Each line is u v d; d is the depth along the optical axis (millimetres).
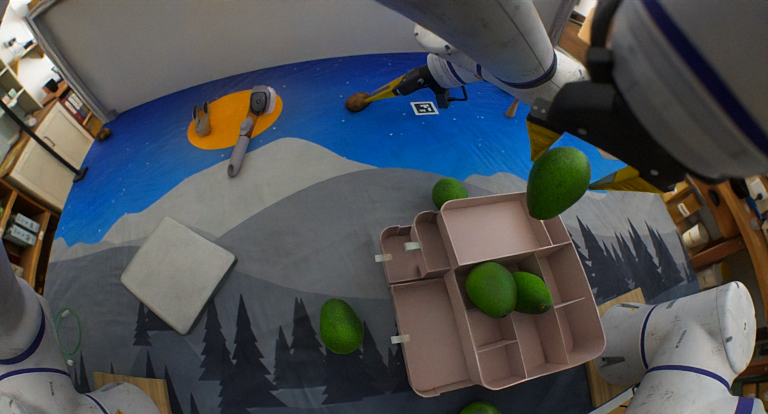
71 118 1192
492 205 438
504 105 718
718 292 183
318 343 431
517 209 435
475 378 338
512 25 132
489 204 439
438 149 624
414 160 607
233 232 526
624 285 461
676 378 170
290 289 474
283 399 383
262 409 373
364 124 663
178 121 706
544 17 687
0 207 660
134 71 640
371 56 843
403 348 402
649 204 563
